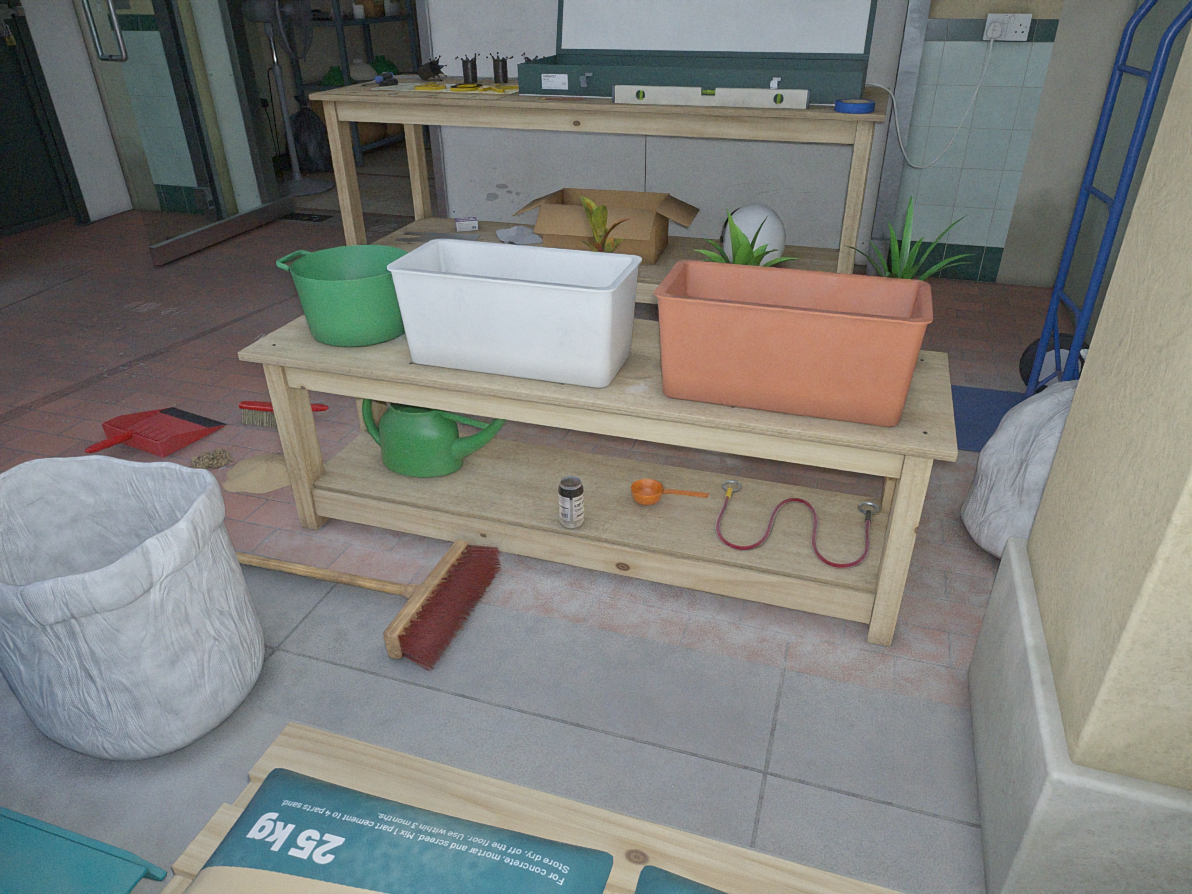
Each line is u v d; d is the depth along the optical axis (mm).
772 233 2798
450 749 1386
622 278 1467
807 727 1419
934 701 1467
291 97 5434
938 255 3426
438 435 1860
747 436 1469
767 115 2396
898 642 1596
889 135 3190
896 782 1322
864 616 1580
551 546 1743
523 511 1785
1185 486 778
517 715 1448
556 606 1696
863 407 1385
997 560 1814
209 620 1340
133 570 1187
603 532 1715
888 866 1198
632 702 1471
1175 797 929
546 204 2940
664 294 1393
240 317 3143
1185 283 851
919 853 1215
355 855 964
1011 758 1132
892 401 1363
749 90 2432
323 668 1550
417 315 1569
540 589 1743
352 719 1443
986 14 2977
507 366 1568
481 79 3149
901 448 1346
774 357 1386
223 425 2382
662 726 1424
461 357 1590
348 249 1831
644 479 1830
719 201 3679
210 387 2612
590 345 1485
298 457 1834
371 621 1661
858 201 2461
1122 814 952
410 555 1849
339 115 2859
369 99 2753
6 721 1446
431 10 3663
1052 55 2975
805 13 2714
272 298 3325
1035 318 3062
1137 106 2643
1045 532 1233
